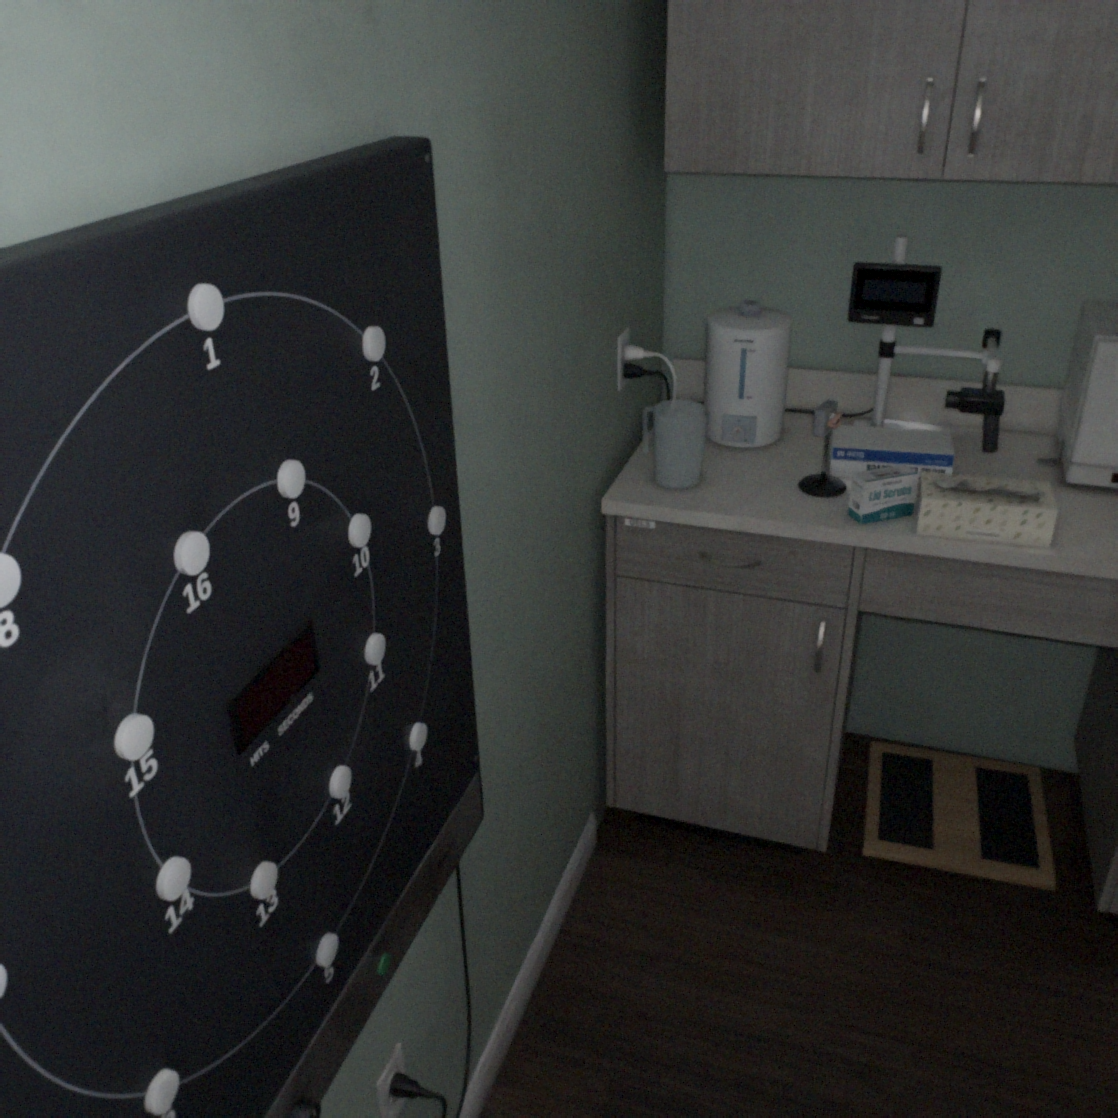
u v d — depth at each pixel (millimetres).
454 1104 1778
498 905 1860
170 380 773
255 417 881
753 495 2032
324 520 1011
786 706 2147
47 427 668
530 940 2089
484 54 1327
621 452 2248
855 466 2076
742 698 2173
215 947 932
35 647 684
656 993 2102
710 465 2163
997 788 2503
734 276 2347
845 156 1866
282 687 971
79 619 718
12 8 660
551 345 1722
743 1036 2011
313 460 977
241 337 847
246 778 942
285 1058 1083
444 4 1207
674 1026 2034
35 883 713
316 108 991
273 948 1029
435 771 1364
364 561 1100
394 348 1099
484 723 1663
